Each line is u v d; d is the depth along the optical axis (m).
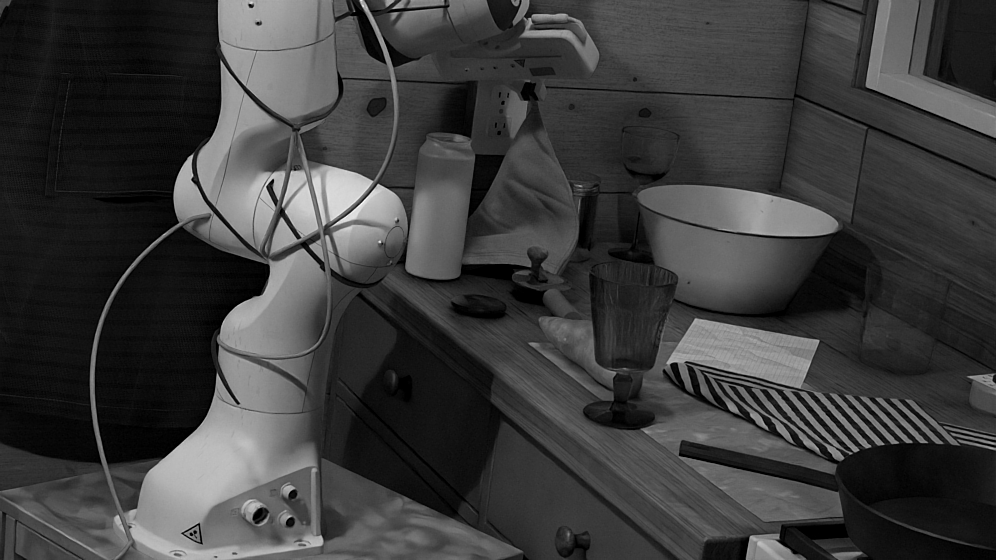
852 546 1.951
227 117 2.095
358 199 2.056
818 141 2.923
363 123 2.736
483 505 2.385
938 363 2.543
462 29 2.424
